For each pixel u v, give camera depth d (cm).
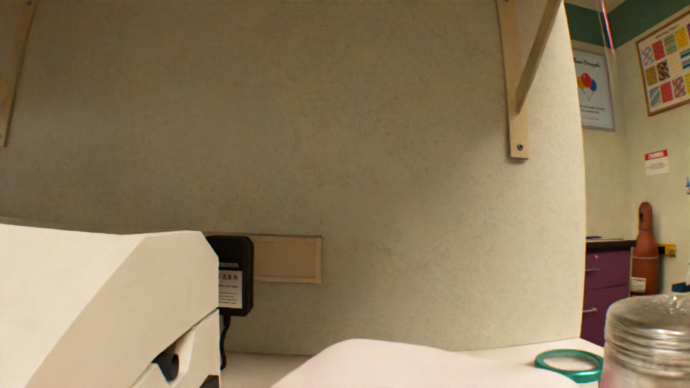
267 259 31.8
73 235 10.6
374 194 36.0
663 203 189.9
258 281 34.6
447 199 36.4
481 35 38.4
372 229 35.7
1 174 33.6
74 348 6.9
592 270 147.7
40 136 34.4
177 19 36.5
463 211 36.4
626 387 10.7
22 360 5.5
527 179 37.2
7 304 6.9
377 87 37.0
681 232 172.9
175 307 13.5
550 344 35.0
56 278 8.3
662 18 178.9
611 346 12.2
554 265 36.5
